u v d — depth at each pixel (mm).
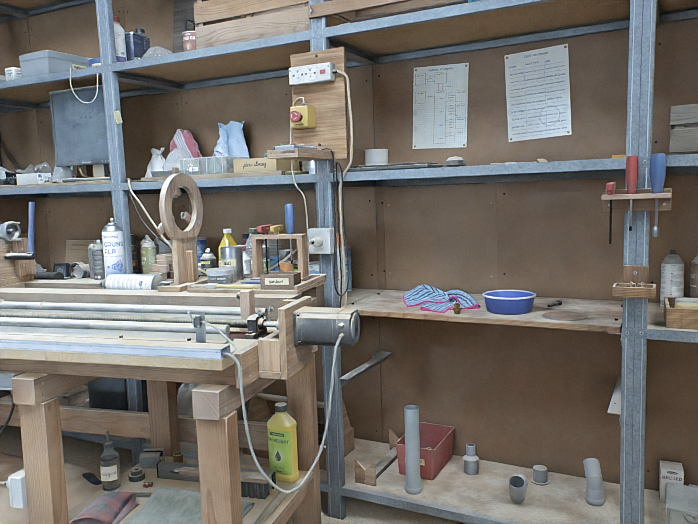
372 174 2037
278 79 2642
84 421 2361
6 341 1584
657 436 2131
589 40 2079
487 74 2243
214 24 2305
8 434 3212
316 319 1534
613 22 2043
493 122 2253
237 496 1535
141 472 2026
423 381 2504
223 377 1499
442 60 2311
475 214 2324
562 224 2187
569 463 2278
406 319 2505
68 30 3167
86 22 3104
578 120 2123
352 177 2071
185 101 2883
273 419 1964
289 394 2028
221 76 2730
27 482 1687
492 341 2353
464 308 2065
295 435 1969
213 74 2680
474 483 2242
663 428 2120
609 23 2049
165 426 2188
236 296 1716
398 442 2336
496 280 2318
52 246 3423
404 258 2476
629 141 1682
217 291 1909
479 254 2335
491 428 2397
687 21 1949
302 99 2109
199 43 2347
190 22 2782
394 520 2242
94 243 2958
